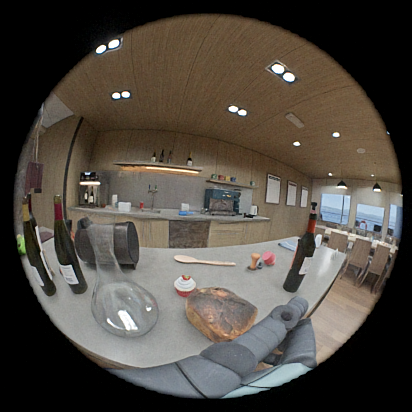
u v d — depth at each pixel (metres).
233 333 0.133
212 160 2.336
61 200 0.867
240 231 1.957
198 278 0.411
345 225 2.207
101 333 0.069
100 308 0.144
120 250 0.308
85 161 1.371
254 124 1.536
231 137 2.144
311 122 0.971
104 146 1.598
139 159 1.898
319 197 3.402
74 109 0.504
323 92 0.375
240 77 0.671
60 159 0.753
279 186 2.987
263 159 2.738
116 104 0.919
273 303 0.264
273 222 3.076
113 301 0.194
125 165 1.610
